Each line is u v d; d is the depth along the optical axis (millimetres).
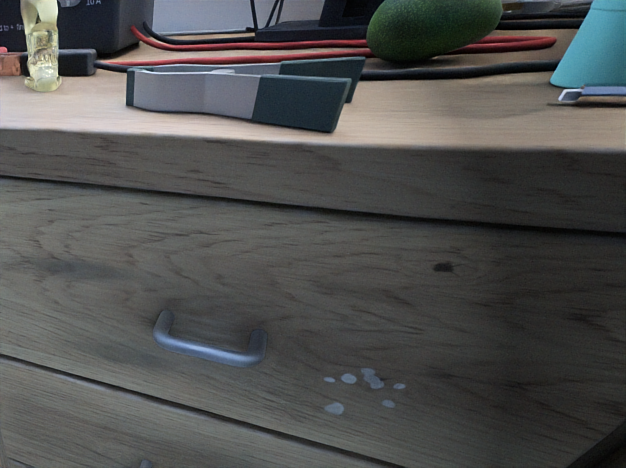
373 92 313
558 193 209
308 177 249
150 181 292
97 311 413
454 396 311
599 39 254
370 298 296
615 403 272
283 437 408
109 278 384
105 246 366
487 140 216
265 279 321
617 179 199
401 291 285
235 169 264
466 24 345
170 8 744
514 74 315
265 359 362
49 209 369
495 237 247
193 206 313
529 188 212
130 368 438
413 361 308
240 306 343
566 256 240
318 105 244
